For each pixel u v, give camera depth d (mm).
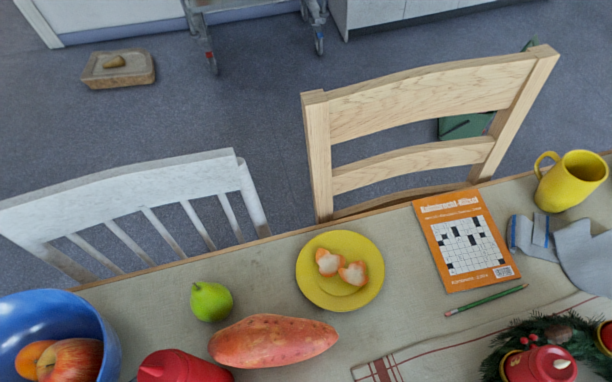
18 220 451
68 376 401
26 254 1392
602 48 1982
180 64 1905
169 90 1815
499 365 425
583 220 566
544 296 536
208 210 1493
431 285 542
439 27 2069
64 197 451
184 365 321
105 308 521
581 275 544
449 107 503
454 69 445
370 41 2010
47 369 410
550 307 526
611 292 534
